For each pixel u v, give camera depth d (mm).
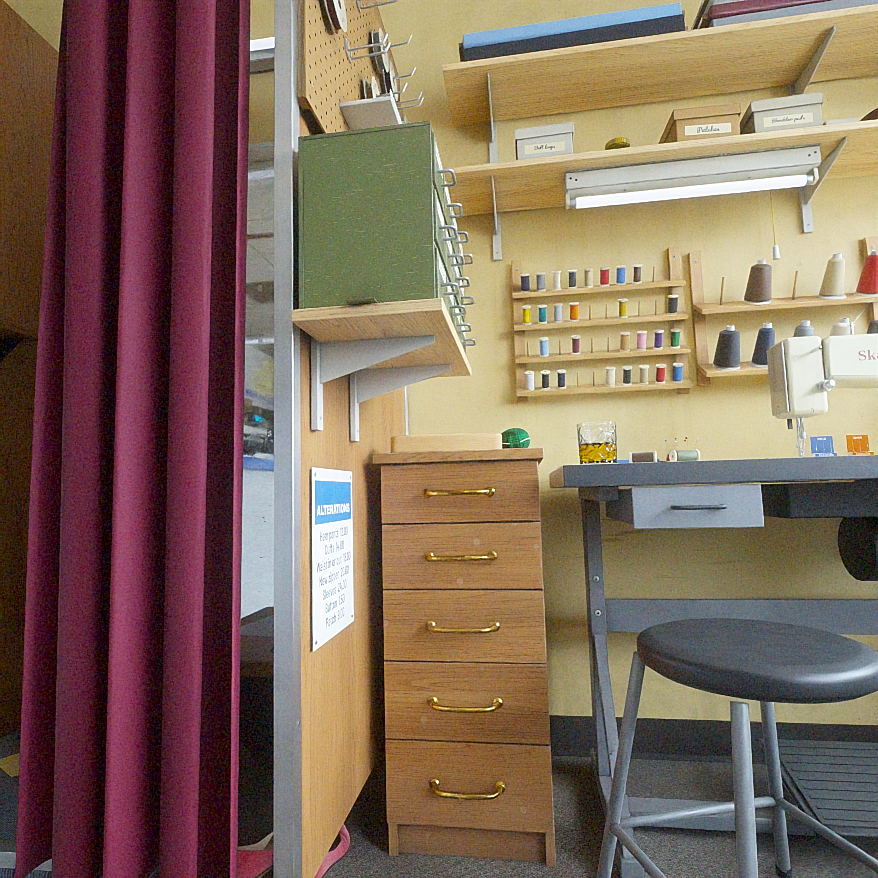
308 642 865
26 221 1528
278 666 795
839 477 981
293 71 885
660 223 1646
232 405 891
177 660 789
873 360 1180
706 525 1014
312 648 880
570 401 1637
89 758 804
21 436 1485
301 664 835
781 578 1510
